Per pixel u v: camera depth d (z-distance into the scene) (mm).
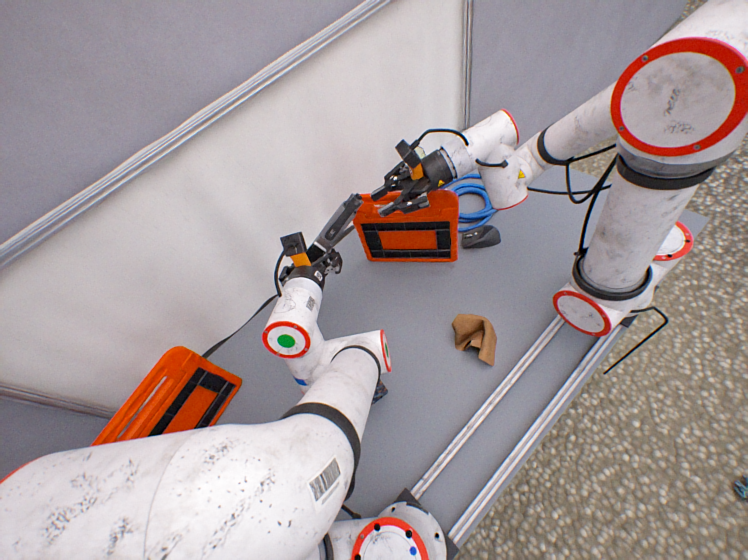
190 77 682
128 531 192
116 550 189
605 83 2337
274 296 1197
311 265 715
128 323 808
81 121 605
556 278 907
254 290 1031
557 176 1089
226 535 191
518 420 751
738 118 306
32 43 520
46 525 204
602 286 591
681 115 337
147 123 674
